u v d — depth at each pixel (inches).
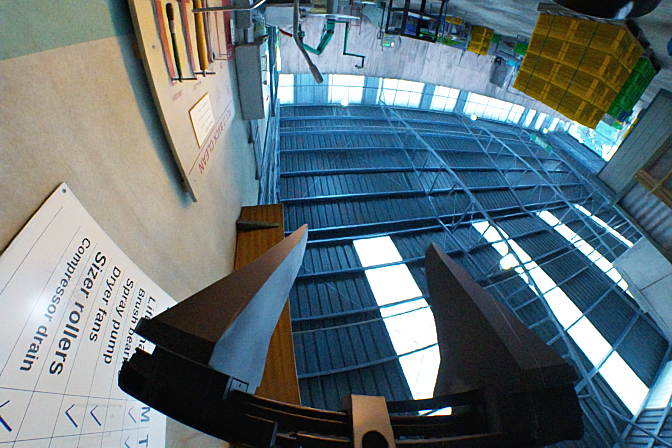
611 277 156.76
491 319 2.36
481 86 354.31
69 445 4.19
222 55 33.89
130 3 9.57
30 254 5.32
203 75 23.35
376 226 231.90
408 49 293.78
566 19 57.30
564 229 240.18
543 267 181.77
